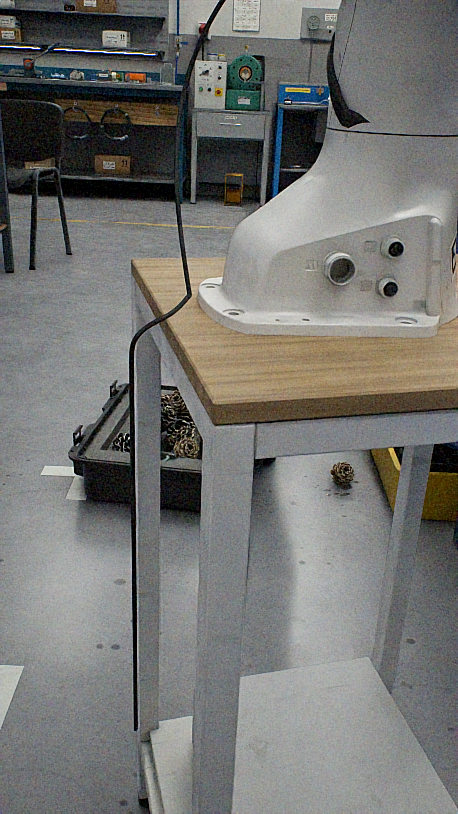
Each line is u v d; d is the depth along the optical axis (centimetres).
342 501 185.6
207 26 62.4
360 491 190.6
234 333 54.7
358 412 45.6
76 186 668.0
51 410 228.5
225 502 45.9
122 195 647.2
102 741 116.1
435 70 51.5
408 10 49.8
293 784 81.7
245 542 47.5
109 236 480.2
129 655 133.3
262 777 82.3
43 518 172.9
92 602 146.1
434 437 48.0
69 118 601.2
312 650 136.4
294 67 626.6
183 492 174.1
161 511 177.7
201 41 62.6
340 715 90.8
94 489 177.4
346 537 170.9
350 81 53.9
